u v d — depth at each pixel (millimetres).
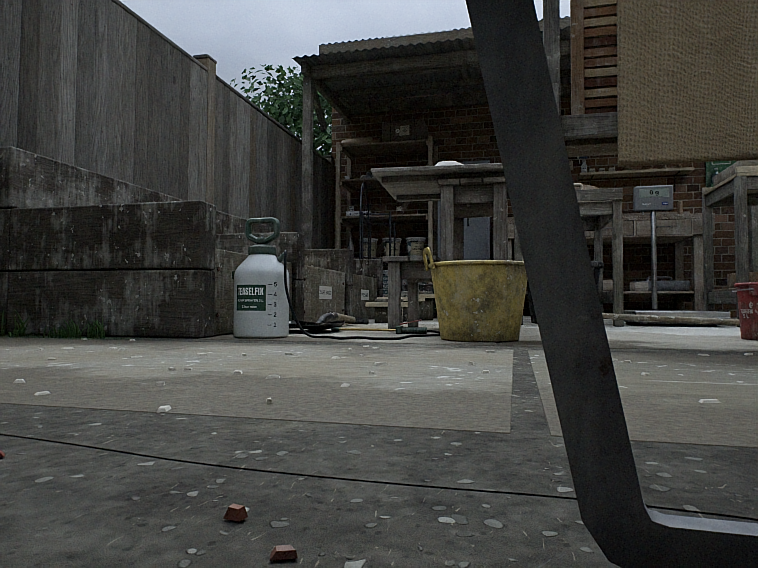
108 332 1834
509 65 226
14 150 1973
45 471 383
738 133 1528
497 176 2175
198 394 694
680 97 1576
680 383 810
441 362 1083
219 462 403
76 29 2516
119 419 549
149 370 936
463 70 5123
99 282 1850
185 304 1770
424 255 1790
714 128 1552
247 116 4132
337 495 338
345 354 1242
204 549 264
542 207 227
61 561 251
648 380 840
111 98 2742
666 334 2124
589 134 1769
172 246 1790
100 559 253
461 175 2241
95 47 2641
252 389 736
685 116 1570
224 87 3814
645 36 1600
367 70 4763
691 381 831
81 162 2548
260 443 458
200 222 1773
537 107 224
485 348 1437
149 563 249
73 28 2501
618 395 226
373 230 5989
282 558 250
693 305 4636
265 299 1772
